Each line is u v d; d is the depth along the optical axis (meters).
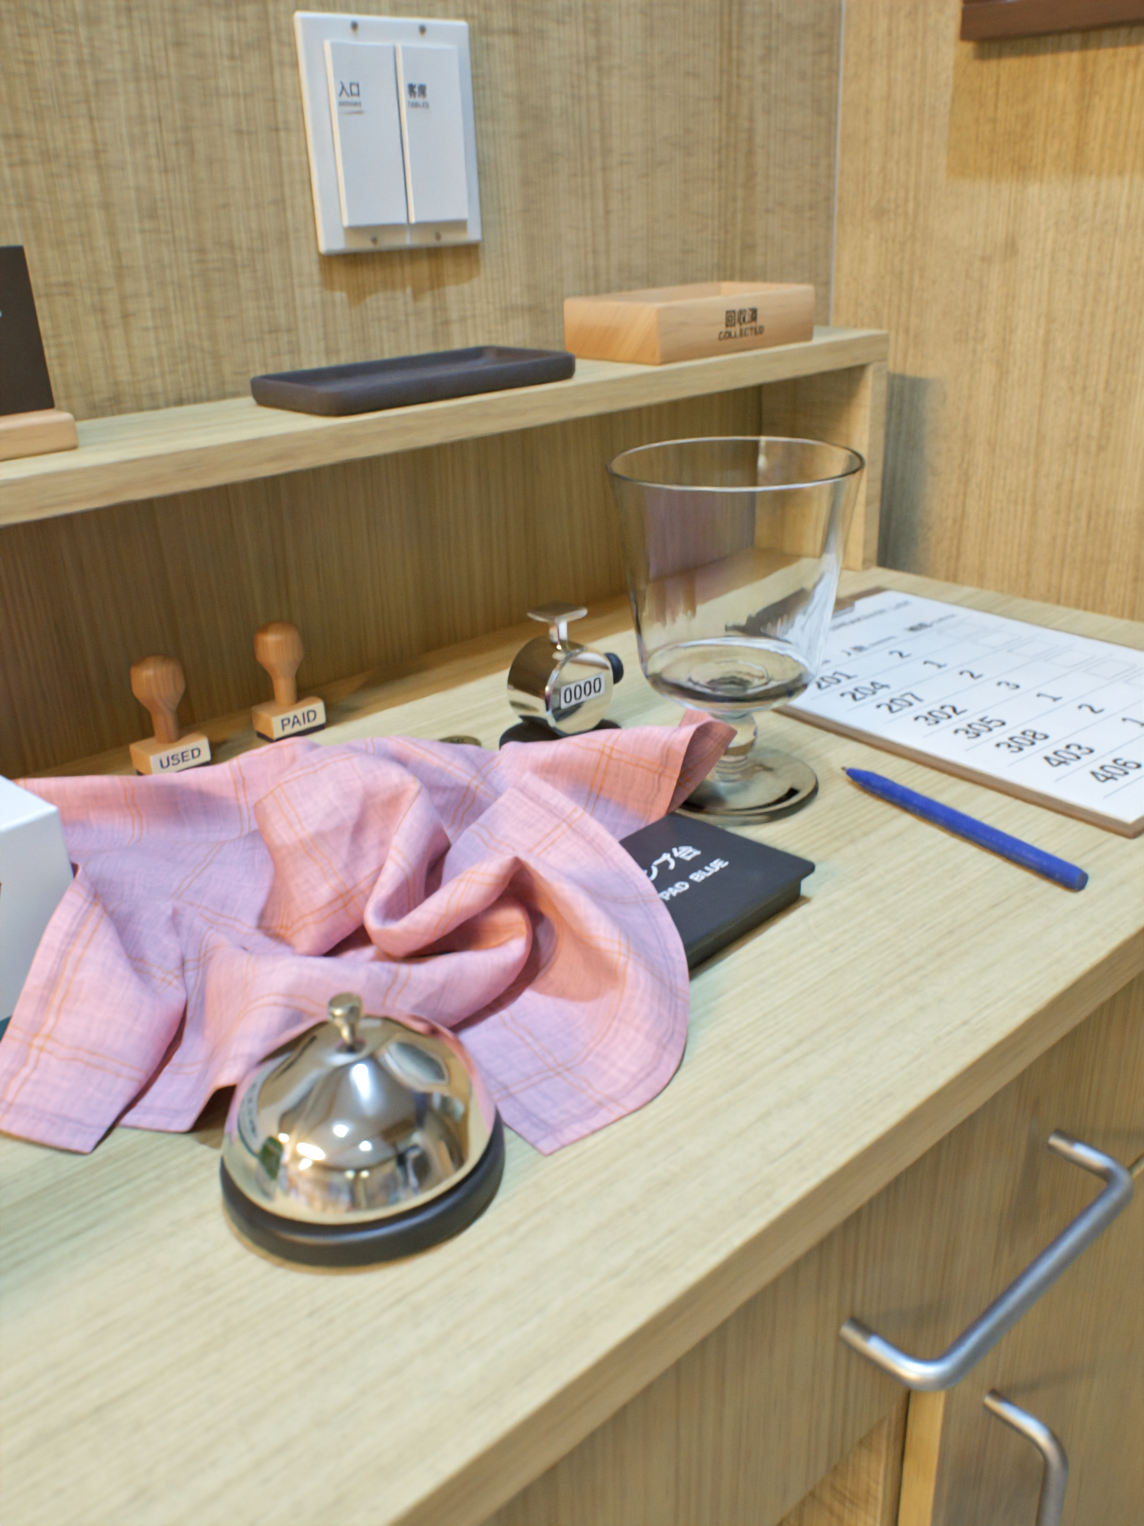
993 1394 0.575
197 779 0.596
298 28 0.694
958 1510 0.593
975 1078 0.443
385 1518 0.294
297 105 0.711
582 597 0.923
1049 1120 0.534
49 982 0.436
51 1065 0.427
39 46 0.617
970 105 0.926
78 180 0.646
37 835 0.442
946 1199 0.485
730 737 0.577
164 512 0.695
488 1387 0.325
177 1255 0.369
